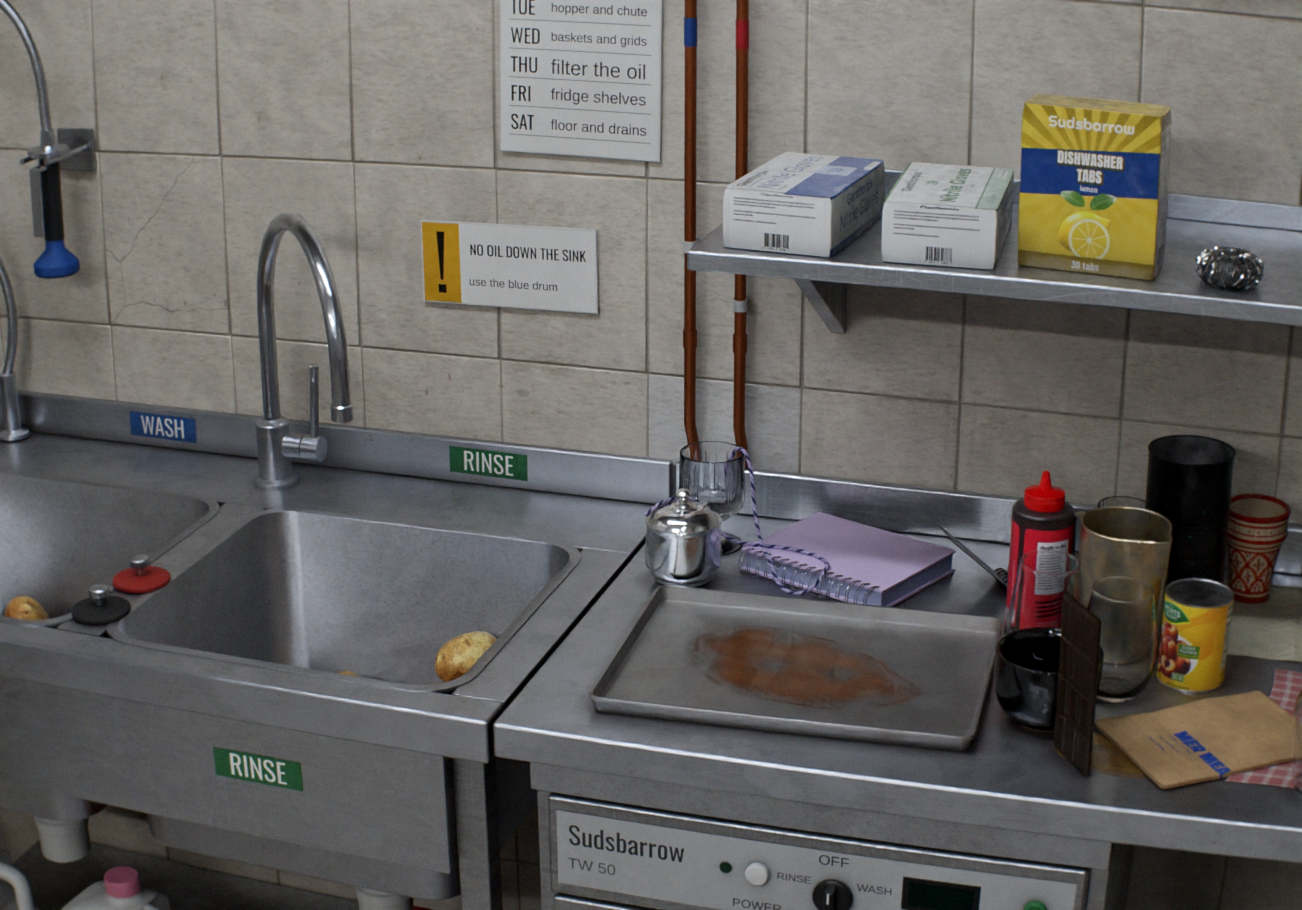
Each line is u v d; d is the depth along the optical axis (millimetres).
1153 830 1893
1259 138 2276
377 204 2652
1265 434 2392
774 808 2025
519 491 2699
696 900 2085
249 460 2812
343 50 2593
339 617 2656
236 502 2662
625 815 2077
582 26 2479
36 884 3032
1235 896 2602
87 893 2588
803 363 2546
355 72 2599
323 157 2653
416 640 2630
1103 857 1932
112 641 2254
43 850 2715
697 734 2057
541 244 2592
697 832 2057
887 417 2535
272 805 2217
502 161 2578
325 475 2756
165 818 2339
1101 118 2028
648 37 2458
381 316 2704
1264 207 2289
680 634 2275
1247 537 2293
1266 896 2588
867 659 2212
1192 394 2403
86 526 2742
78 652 2226
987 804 1938
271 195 2695
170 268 2781
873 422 2543
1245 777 1942
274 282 2737
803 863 2031
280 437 2692
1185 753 1985
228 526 2583
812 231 2134
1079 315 2416
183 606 2446
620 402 2639
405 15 2551
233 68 2650
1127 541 2138
